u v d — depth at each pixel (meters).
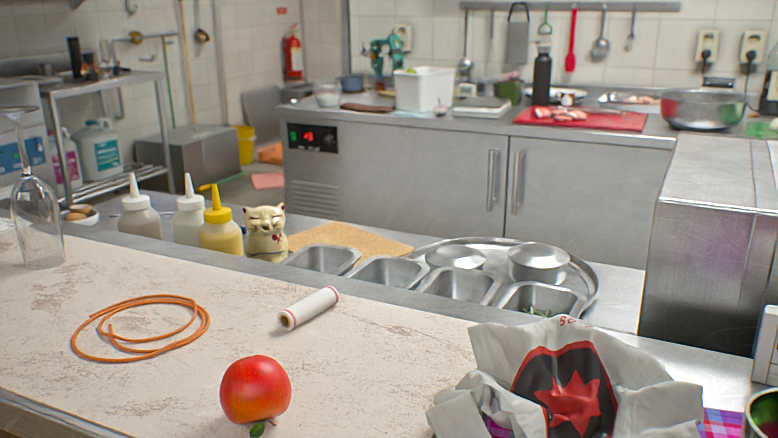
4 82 3.274
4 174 3.240
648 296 0.764
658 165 2.264
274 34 6.023
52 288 0.849
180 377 0.654
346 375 0.653
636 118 2.437
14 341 0.725
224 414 0.597
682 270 0.738
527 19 2.921
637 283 1.189
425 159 2.648
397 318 0.762
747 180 0.783
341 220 2.936
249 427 0.579
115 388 0.638
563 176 2.422
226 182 4.808
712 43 2.635
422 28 3.191
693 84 2.749
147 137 4.666
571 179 2.412
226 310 0.786
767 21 2.566
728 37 2.640
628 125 2.324
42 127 3.388
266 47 5.945
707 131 2.245
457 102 2.892
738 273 0.712
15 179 3.295
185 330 0.742
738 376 0.647
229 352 0.697
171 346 0.700
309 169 2.925
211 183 4.671
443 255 1.150
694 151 0.915
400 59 3.068
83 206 1.519
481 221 2.626
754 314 0.719
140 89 4.710
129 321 0.764
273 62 6.071
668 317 0.762
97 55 4.316
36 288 0.850
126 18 4.510
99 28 4.327
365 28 3.322
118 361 0.680
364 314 0.772
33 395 0.629
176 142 4.508
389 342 0.712
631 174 2.313
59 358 0.690
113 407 0.609
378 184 2.782
